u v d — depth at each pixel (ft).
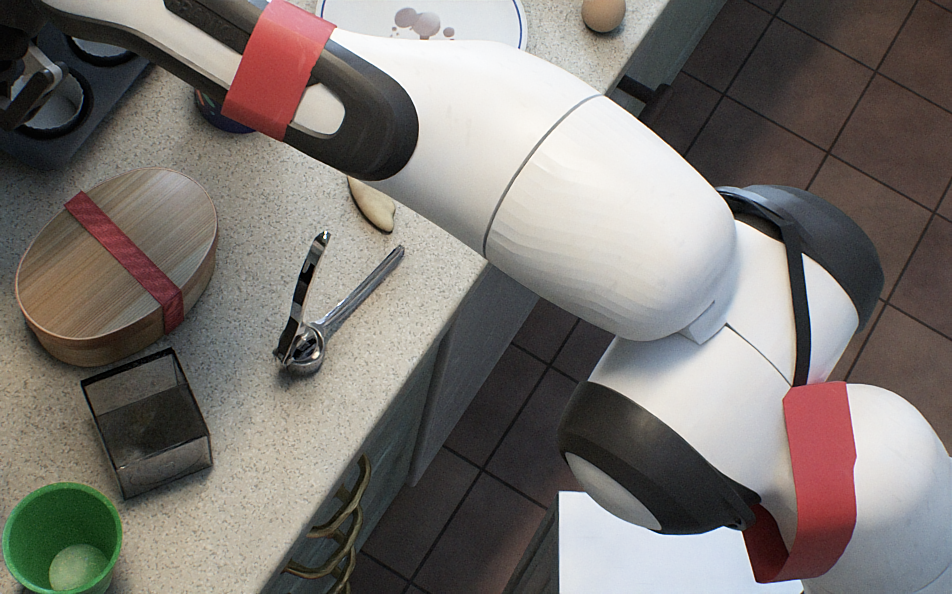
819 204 2.742
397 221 4.343
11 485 3.879
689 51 7.612
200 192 4.056
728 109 8.249
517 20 4.628
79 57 4.360
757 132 8.206
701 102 8.248
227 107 2.525
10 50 3.212
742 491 2.658
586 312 2.558
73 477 3.908
